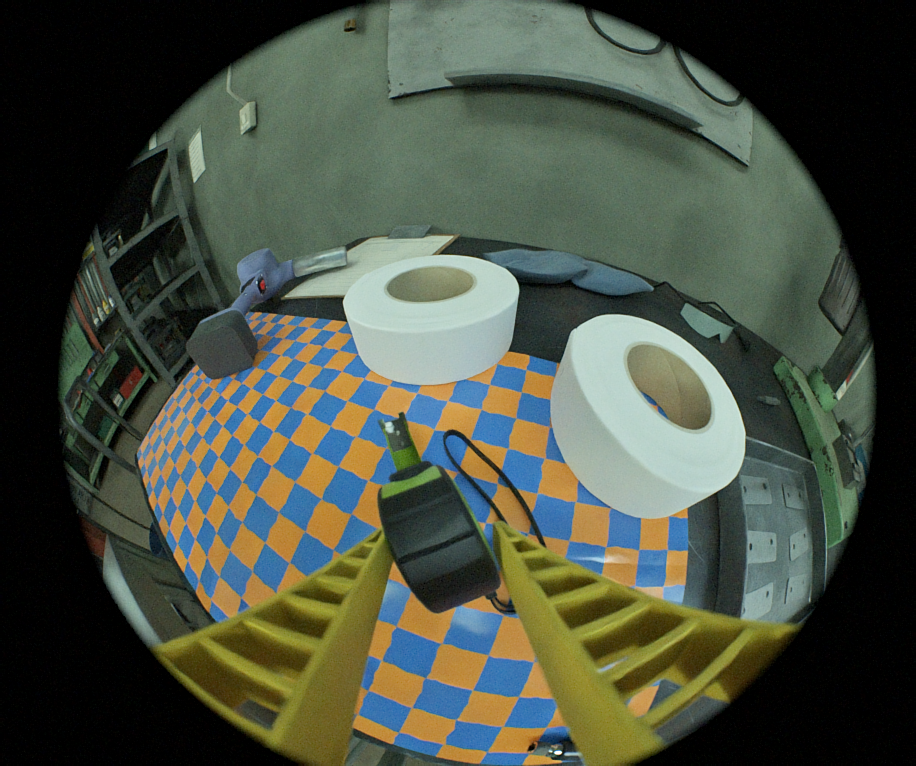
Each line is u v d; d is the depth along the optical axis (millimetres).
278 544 111
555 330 249
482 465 155
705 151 150
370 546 71
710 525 110
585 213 398
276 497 131
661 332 165
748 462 132
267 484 134
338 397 189
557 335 243
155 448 134
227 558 91
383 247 433
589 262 334
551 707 50
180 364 764
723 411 113
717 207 230
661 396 176
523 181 388
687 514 120
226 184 422
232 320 172
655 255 397
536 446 163
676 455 96
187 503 109
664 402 174
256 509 121
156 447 135
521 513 134
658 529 117
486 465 155
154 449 132
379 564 66
